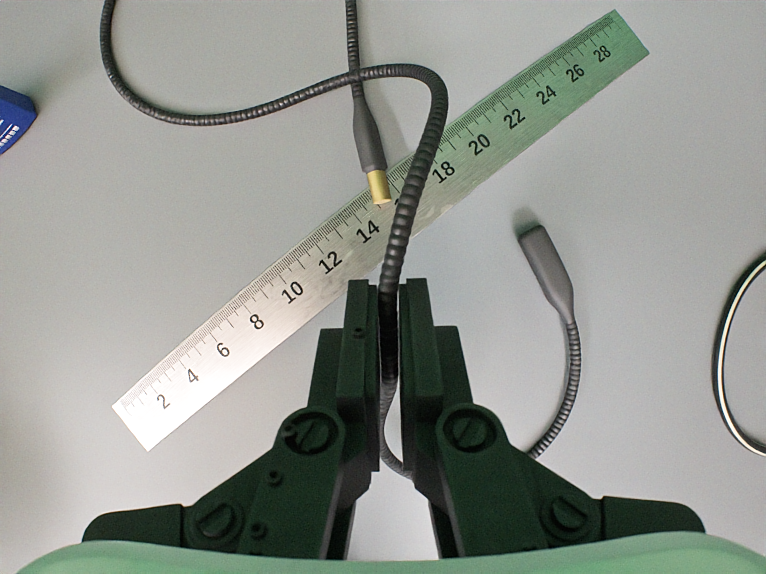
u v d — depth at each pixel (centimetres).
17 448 17.8
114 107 16.6
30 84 16.4
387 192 16.0
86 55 16.4
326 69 16.5
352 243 16.9
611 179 16.8
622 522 5.8
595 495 17.8
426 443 7.3
